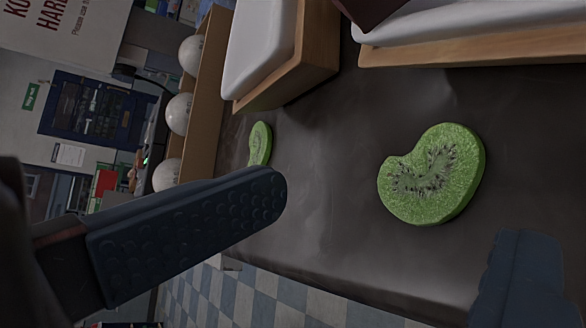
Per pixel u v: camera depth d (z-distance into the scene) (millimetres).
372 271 139
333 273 161
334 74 193
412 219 120
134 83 5046
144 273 68
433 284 112
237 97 227
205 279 2909
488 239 98
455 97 120
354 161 165
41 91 4341
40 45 514
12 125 4099
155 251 70
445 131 115
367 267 142
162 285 4530
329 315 1376
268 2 255
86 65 549
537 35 65
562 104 87
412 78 141
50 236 56
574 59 68
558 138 86
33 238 54
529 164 92
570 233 79
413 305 118
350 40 190
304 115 220
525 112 96
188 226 76
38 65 4363
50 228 58
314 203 188
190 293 3240
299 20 172
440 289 109
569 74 87
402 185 128
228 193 84
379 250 138
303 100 225
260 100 218
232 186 85
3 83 4107
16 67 4214
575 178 81
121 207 70
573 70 86
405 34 87
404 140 139
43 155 4246
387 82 155
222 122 389
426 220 114
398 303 125
